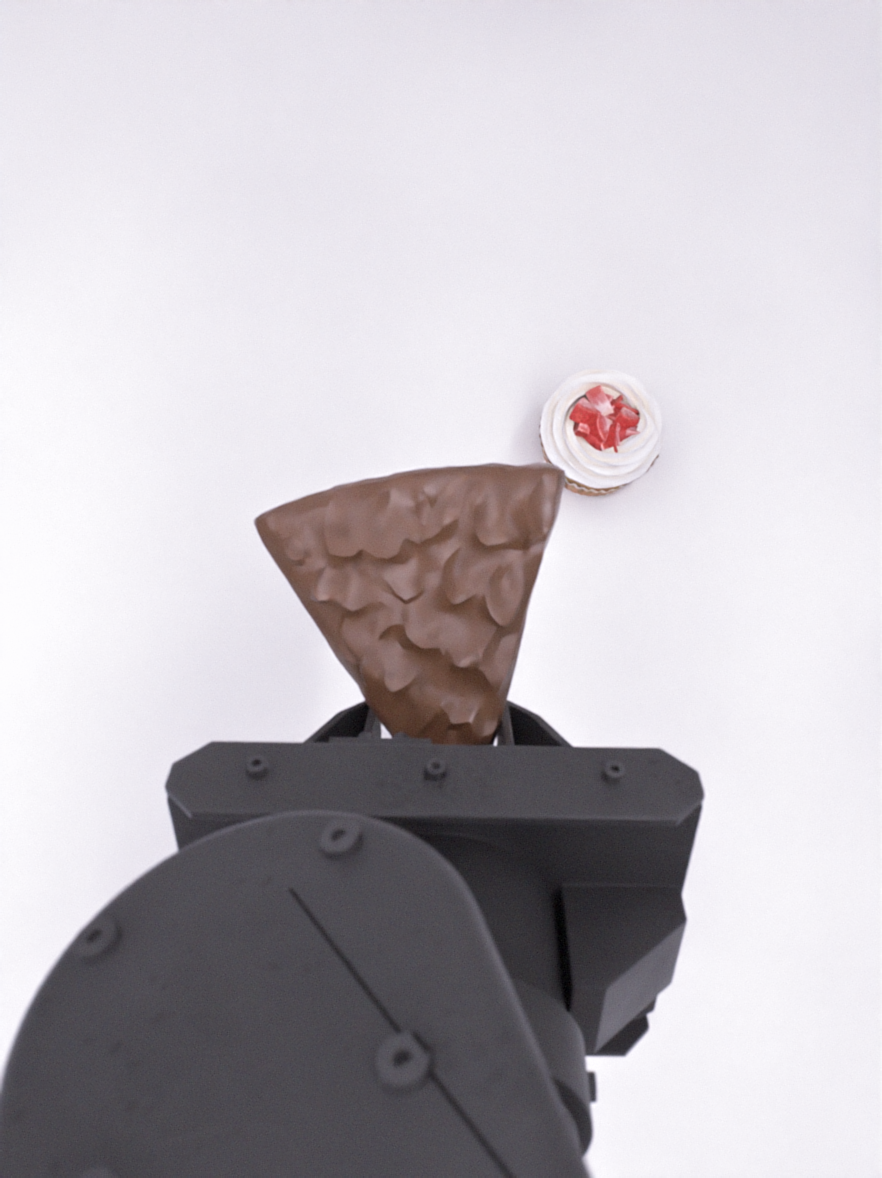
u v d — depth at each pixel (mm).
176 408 522
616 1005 202
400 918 116
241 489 515
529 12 589
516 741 274
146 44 569
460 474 253
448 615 254
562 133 572
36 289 532
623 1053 238
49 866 470
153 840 475
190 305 536
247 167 556
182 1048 108
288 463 520
